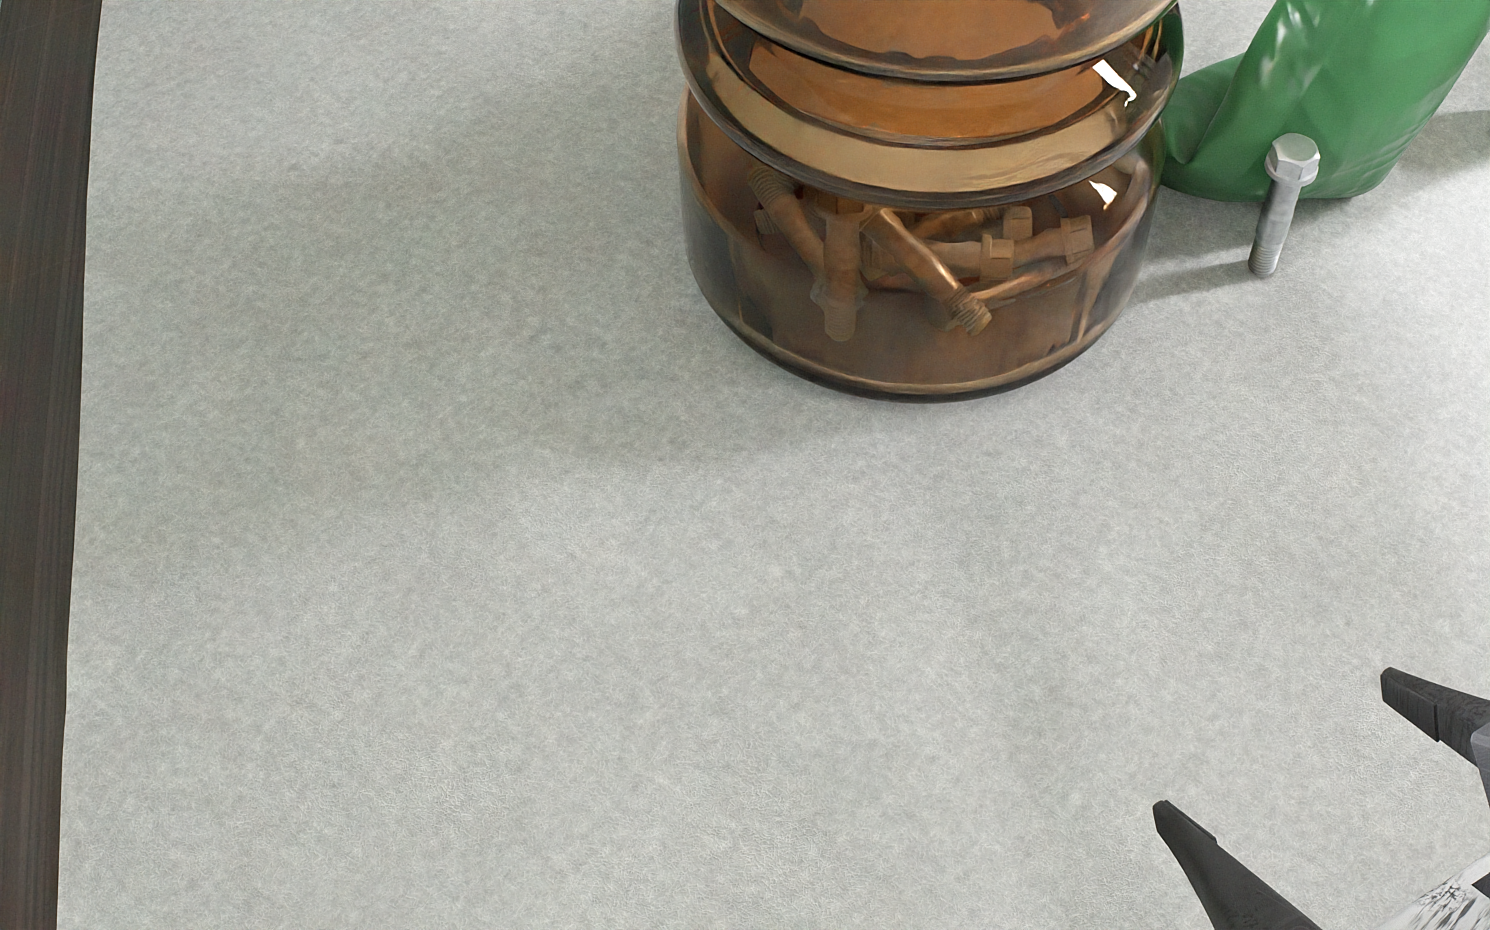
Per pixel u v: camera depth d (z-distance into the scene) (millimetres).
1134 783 601
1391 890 577
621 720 623
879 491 675
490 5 843
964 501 672
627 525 670
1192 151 727
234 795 609
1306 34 683
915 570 656
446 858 595
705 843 597
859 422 695
